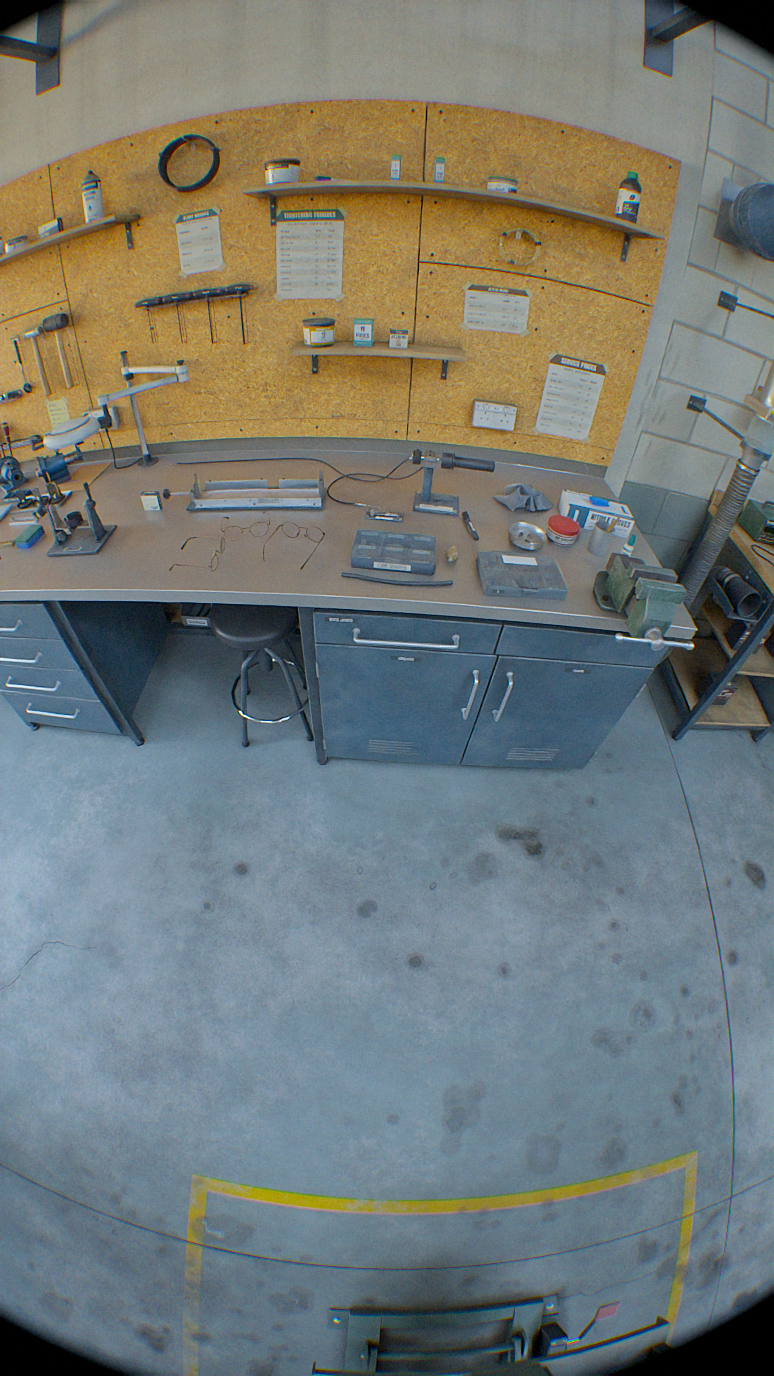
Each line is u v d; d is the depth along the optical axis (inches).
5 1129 30.30
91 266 40.61
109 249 39.20
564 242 37.86
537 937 53.80
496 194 31.07
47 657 54.24
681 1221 23.49
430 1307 20.41
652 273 38.17
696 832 62.37
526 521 52.41
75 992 45.76
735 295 37.56
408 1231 28.77
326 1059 43.89
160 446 63.73
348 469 59.83
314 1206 31.01
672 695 75.89
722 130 19.68
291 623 56.86
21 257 36.48
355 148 31.38
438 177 31.72
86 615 56.04
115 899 55.10
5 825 60.09
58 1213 23.95
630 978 48.90
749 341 41.76
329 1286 22.93
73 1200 26.06
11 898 52.67
